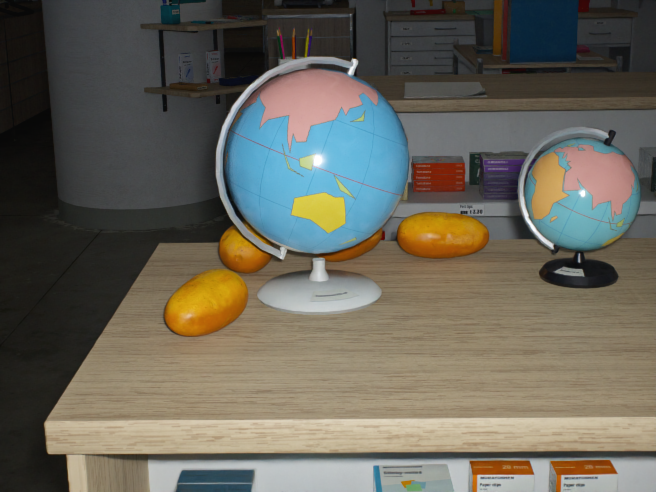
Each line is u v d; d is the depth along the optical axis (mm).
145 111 5256
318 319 1140
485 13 7109
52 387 3454
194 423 899
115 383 979
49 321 4075
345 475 1210
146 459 1202
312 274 1207
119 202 5366
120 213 5378
